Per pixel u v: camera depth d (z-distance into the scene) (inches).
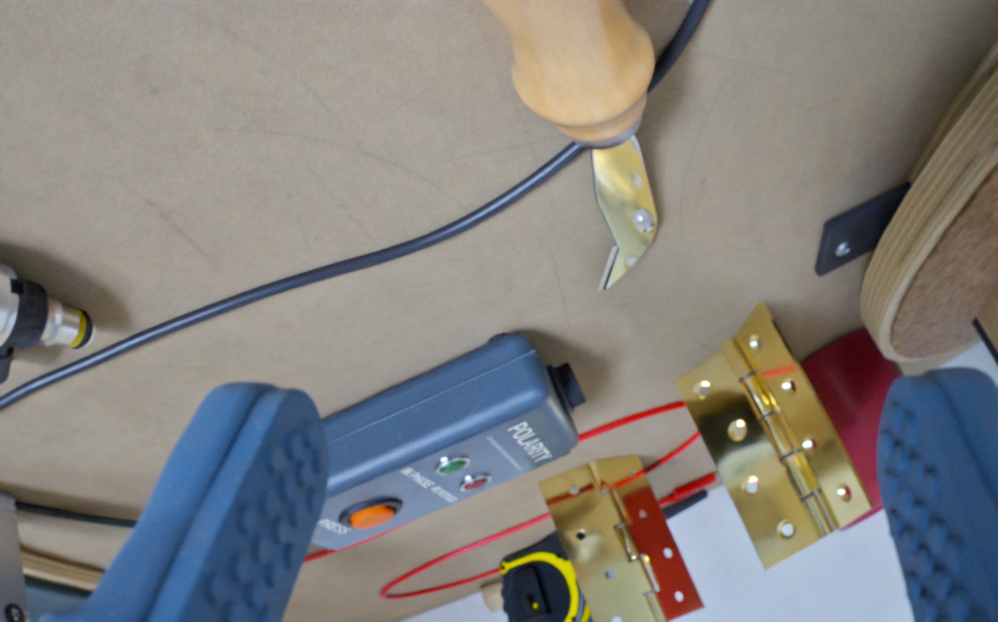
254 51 5.21
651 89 6.89
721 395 13.46
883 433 3.00
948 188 8.46
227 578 2.47
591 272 9.66
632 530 15.81
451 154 6.96
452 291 8.91
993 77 7.42
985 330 13.40
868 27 7.27
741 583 23.75
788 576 23.38
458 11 5.59
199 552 2.37
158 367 8.05
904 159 10.12
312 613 20.64
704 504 25.29
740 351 13.24
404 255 7.76
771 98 7.84
